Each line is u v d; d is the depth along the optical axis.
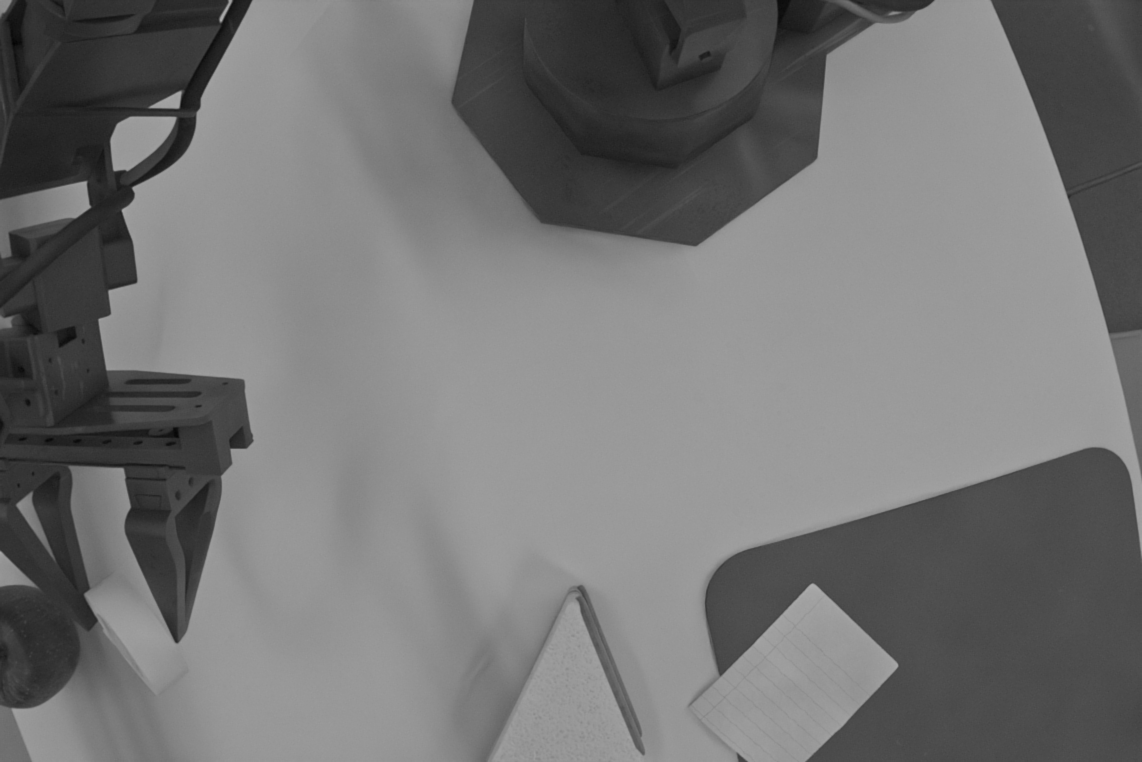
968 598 0.485
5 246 0.500
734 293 0.496
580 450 0.493
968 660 0.483
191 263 0.499
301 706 0.489
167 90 0.273
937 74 0.499
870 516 0.488
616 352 0.495
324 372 0.496
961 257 0.496
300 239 0.498
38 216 0.500
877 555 0.486
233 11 0.270
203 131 0.501
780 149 0.488
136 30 0.231
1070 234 0.496
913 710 0.483
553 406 0.494
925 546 0.486
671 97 0.416
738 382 0.494
